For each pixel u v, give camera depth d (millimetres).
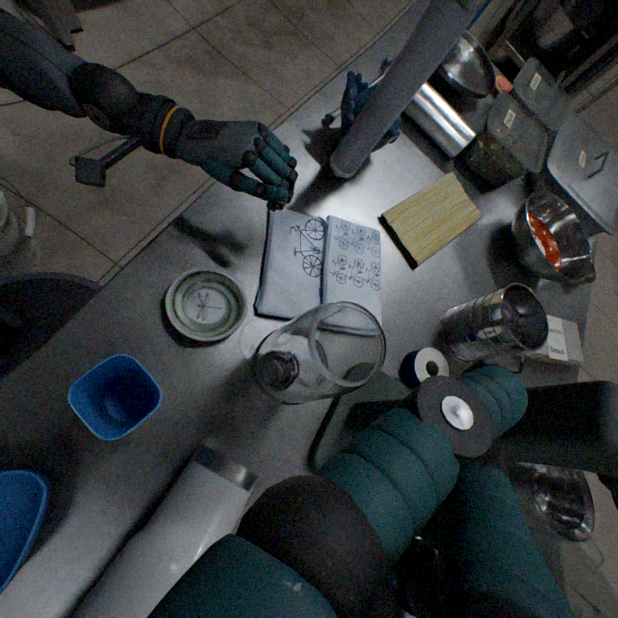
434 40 365
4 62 359
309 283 505
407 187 667
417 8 887
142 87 1469
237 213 499
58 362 359
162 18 1617
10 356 844
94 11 1483
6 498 317
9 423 332
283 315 471
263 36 1866
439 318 603
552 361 680
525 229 665
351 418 439
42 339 891
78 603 323
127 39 1508
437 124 690
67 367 361
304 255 517
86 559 328
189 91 1563
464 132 687
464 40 868
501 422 71
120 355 300
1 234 906
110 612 268
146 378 327
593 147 923
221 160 371
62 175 1232
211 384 418
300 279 499
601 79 1880
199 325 423
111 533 338
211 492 317
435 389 66
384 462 53
